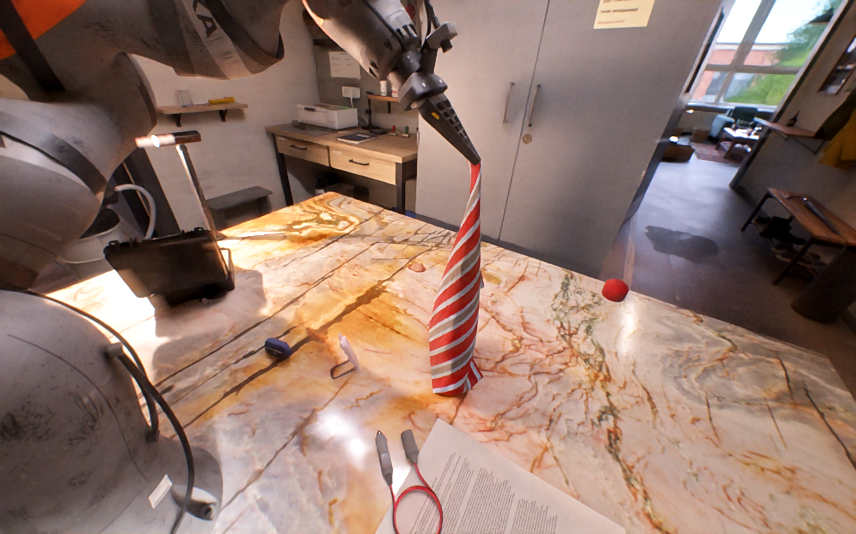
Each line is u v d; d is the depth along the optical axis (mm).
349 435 583
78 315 300
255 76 2028
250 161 2184
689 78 2400
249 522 468
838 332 1903
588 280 1050
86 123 368
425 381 689
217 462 535
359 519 477
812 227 2158
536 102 1189
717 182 4523
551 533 473
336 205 1494
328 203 1510
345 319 842
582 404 658
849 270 1809
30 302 274
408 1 1721
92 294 883
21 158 299
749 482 545
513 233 1488
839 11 3270
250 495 497
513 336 816
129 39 374
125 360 311
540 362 748
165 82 1657
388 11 429
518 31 1121
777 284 2323
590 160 1174
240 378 675
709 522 493
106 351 298
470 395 665
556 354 771
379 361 730
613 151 1121
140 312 831
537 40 1098
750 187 3987
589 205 1246
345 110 2096
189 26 383
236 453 548
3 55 345
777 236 2657
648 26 934
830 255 2308
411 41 457
